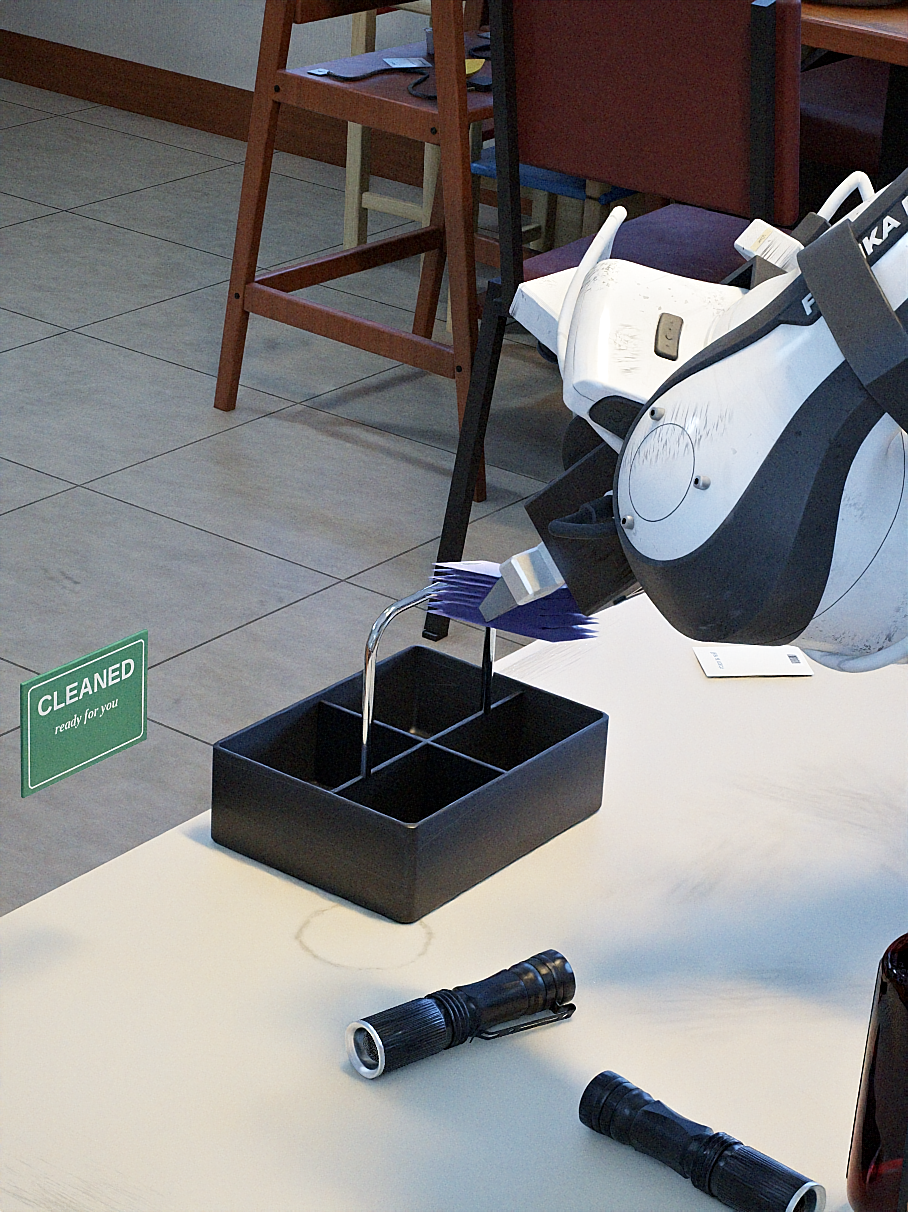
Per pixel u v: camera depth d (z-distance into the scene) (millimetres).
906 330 907
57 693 1290
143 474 3984
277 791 1447
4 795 3117
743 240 1248
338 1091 1288
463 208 3823
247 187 4066
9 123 5614
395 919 1423
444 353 3915
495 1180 1232
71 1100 1270
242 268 4117
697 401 962
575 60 3206
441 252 4457
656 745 1617
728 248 3517
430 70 4032
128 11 5670
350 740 1524
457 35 3754
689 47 3109
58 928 1403
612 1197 1226
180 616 3562
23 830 3048
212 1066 1300
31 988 1352
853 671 1003
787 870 1493
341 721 1523
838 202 1249
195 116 5639
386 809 1478
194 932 1406
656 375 1089
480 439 3487
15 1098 1269
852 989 1390
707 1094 1301
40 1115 1259
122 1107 1267
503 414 4275
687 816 1542
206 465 4026
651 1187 1234
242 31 5508
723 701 1673
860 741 1635
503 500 3965
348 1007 1351
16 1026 1322
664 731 1633
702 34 3092
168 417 4191
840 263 926
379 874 1420
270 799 1451
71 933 1399
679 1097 1297
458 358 3899
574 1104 1288
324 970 1380
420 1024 1299
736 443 944
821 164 4248
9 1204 1199
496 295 3442
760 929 1437
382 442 4144
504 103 3257
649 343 1095
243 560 3730
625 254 3473
